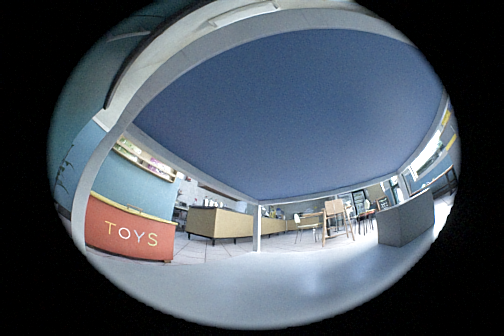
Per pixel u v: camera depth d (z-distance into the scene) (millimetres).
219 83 225
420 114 169
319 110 276
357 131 323
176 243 1261
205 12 385
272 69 196
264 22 85
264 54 167
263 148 419
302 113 290
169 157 430
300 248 1463
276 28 94
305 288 141
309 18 65
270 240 2889
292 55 164
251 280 237
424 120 178
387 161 485
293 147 410
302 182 684
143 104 203
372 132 316
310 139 373
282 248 1630
